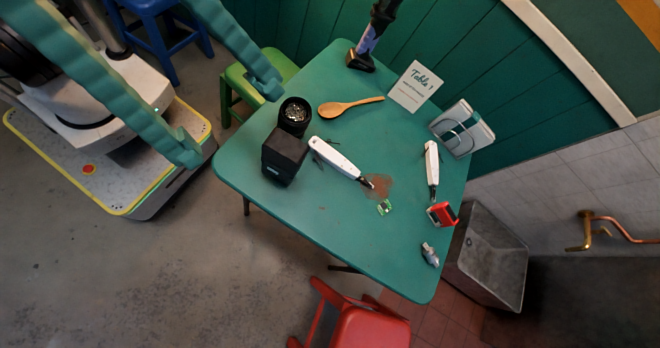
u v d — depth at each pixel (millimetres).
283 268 1033
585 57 504
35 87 411
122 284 790
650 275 772
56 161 628
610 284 873
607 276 900
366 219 470
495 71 661
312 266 1081
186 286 870
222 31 196
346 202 467
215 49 1301
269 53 867
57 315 681
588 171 717
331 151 471
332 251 424
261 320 924
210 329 846
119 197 667
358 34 831
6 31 316
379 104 595
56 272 721
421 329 1148
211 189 1039
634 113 522
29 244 715
